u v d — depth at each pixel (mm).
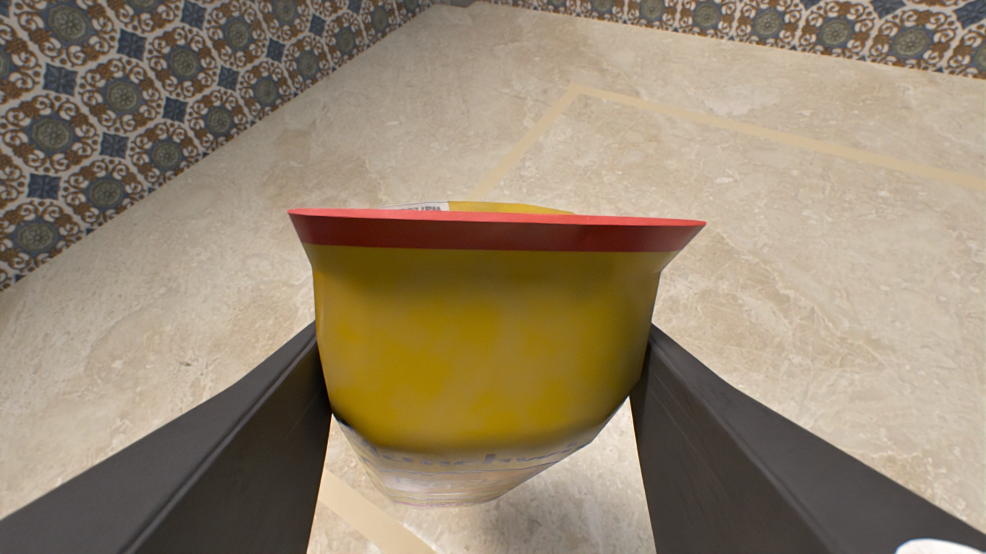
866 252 378
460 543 280
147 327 409
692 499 74
